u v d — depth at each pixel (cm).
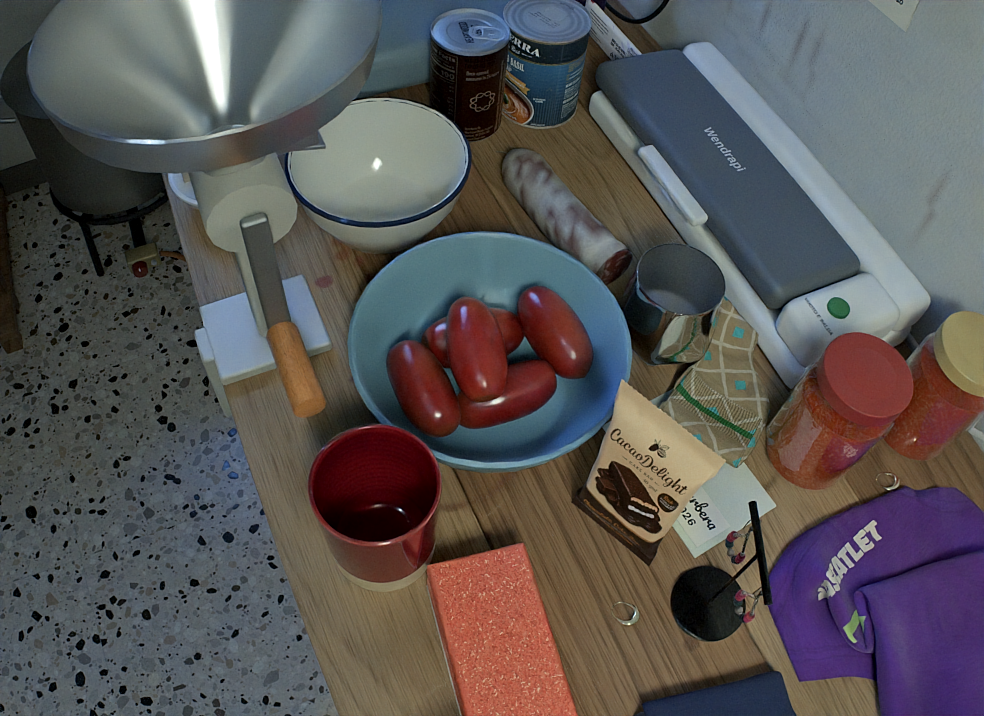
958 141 61.7
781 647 58.4
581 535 62.3
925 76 62.4
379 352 65.9
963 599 58.8
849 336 58.1
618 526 58.6
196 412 163.5
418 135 77.7
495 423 64.2
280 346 58.1
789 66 77.8
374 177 79.8
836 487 65.8
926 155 65.5
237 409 66.0
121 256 183.1
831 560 60.3
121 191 161.7
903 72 64.5
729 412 68.3
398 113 76.6
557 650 53.4
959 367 57.4
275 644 140.5
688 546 62.2
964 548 63.1
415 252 66.7
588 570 60.9
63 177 156.2
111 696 132.8
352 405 66.9
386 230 68.5
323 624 57.4
